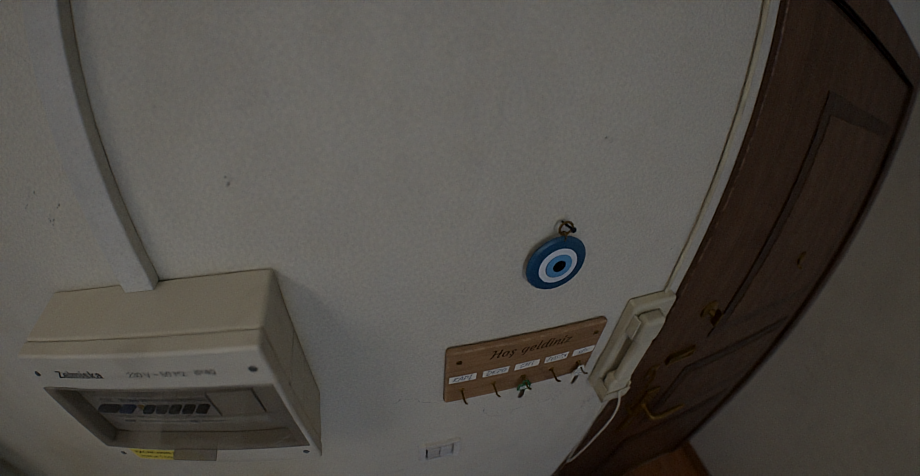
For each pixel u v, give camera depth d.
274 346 0.300
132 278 0.279
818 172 0.487
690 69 0.313
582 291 0.481
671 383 0.863
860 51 0.341
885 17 0.285
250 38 0.217
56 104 0.170
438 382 0.528
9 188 0.194
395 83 0.267
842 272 0.857
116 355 0.228
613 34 0.278
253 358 0.264
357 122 0.278
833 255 0.811
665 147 0.368
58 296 0.266
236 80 0.231
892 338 0.634
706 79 0.324
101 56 0.179
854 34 0.317
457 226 0.364
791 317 0.986
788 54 0.306
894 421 0.566
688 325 0.664
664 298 0.525
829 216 0.615
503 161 0.333
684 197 0.425
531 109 0.307
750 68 0.320
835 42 0.322
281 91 0.247
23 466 0.486
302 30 0.225
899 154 0.582
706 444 1.530
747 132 0.381
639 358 0.554
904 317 0.593
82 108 0.185
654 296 0.528
